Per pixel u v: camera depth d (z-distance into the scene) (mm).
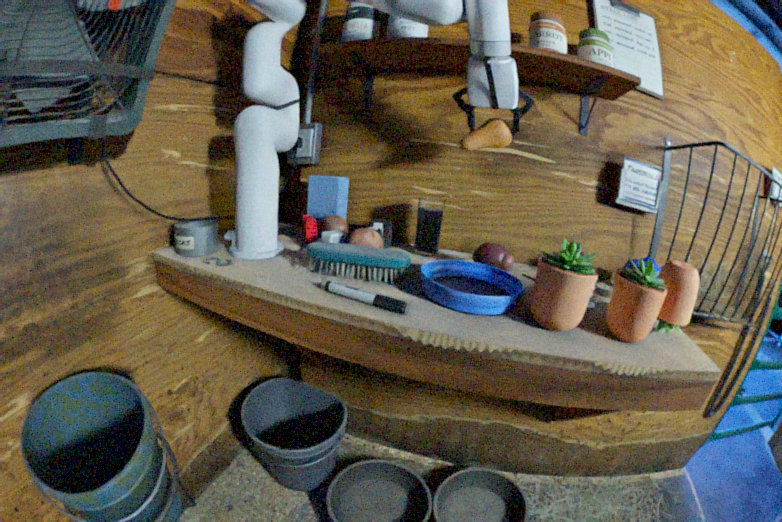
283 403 977
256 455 917
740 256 457
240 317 471
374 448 1051
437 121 715
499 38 383
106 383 348
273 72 490
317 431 980
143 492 230
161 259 522
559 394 329
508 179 698
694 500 433
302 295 429
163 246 562
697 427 603
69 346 320
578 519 635
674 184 530
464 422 922
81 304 356
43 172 234
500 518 715
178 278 513
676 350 307
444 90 686
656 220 575
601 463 790
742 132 354
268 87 495
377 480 893
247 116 482
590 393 314
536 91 612
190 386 676
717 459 554
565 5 498
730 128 380
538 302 383
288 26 488
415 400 957
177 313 626
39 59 104
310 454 707
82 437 280
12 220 183
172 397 607
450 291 416
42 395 214
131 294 485
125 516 182
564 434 814
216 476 757
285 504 739
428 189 770
